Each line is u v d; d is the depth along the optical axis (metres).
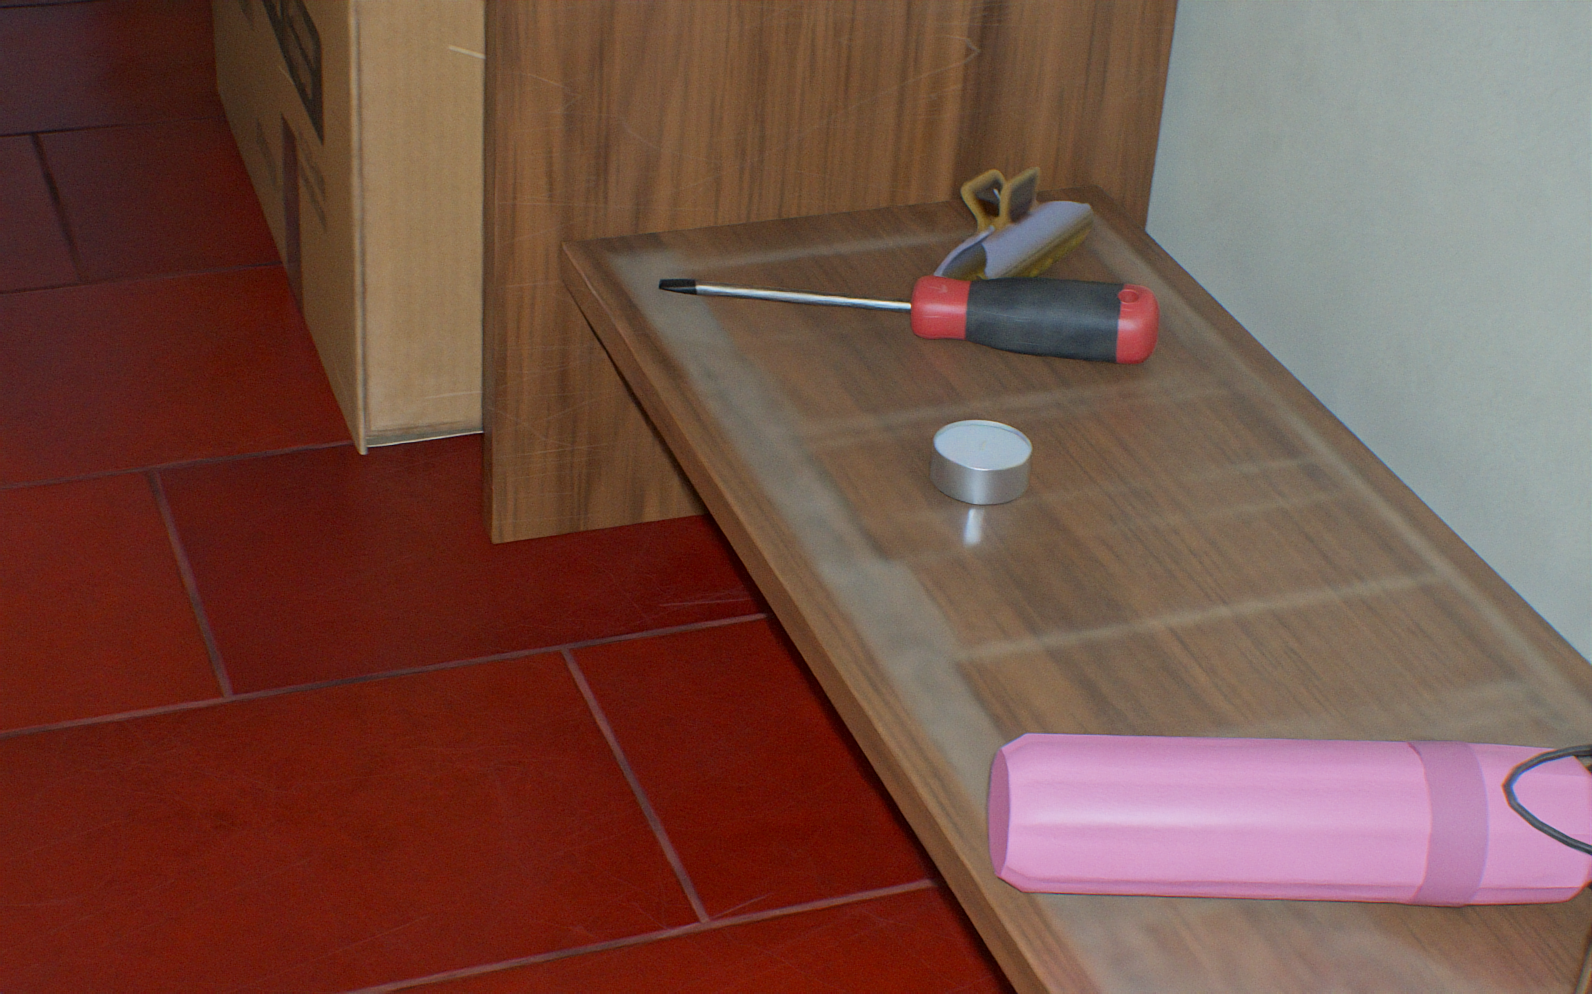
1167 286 1.276
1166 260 1.298
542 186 1.259
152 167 1.675
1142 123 1.355
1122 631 1.037
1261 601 1.060
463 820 1.171
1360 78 1.211
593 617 1.303
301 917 1.113
